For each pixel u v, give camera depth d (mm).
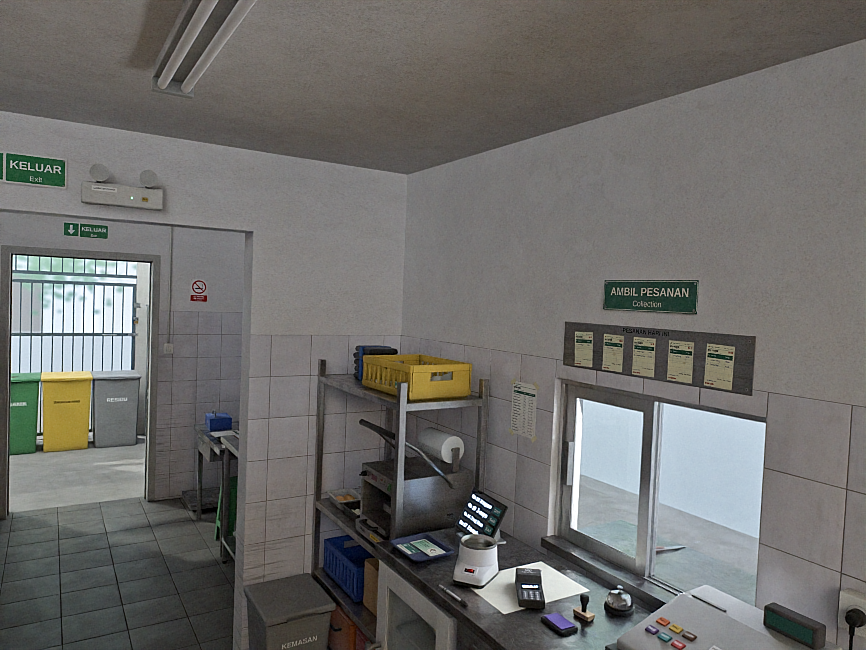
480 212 2734
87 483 5678
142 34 1593
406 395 2361
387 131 2442
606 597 1863
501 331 2594
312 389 3082
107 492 5456
